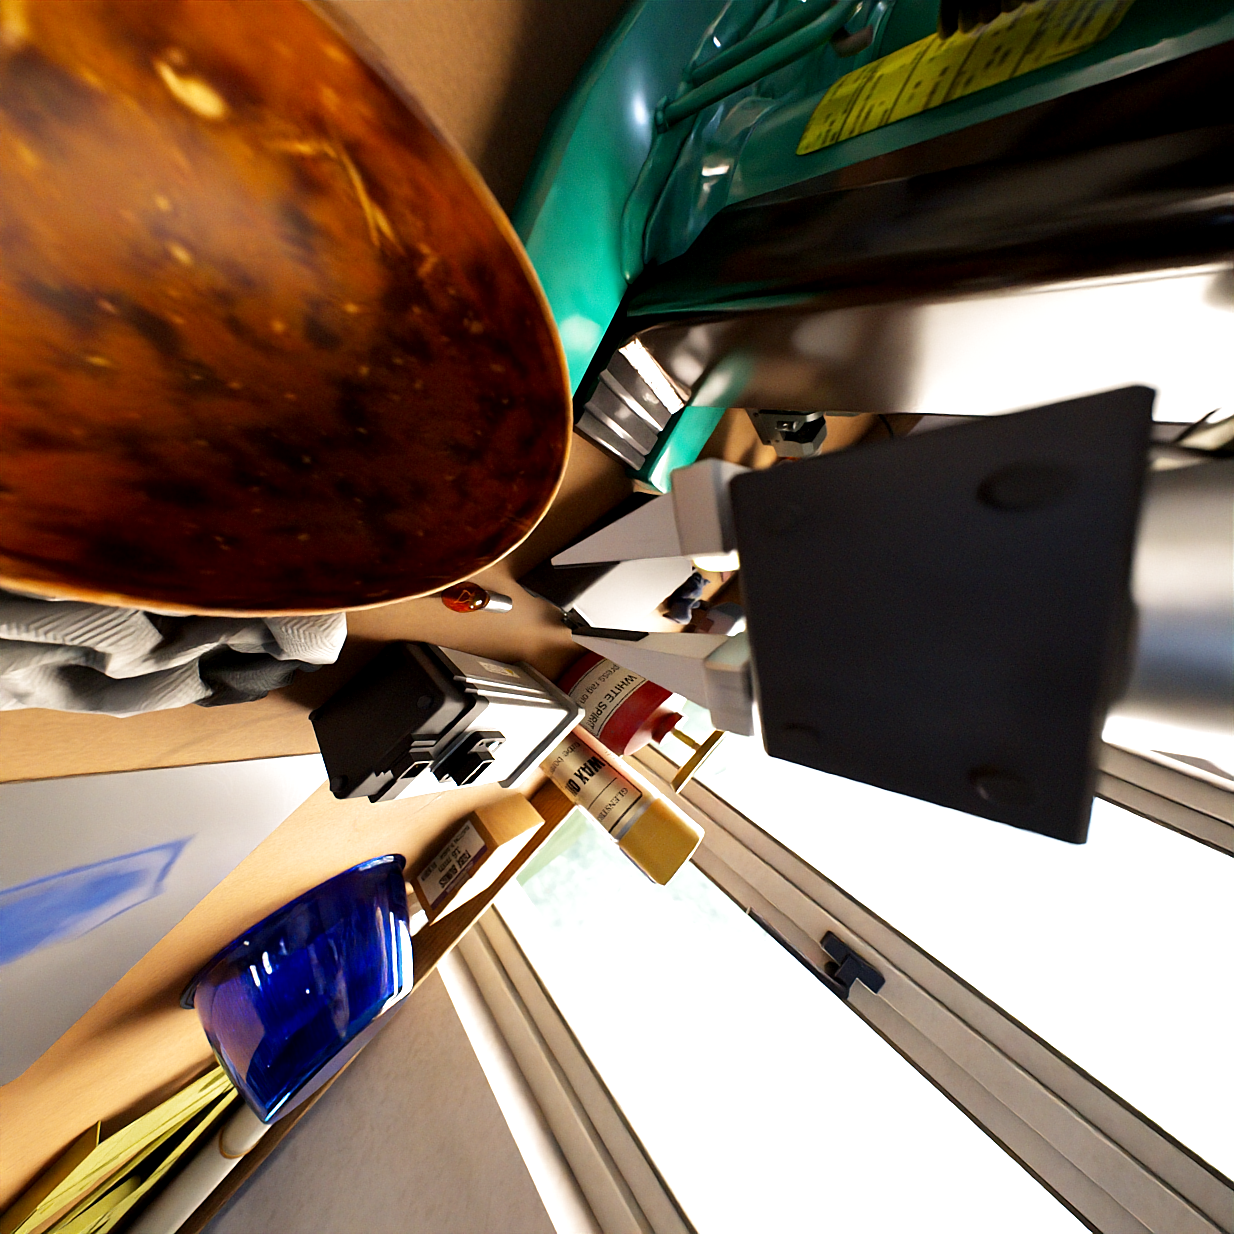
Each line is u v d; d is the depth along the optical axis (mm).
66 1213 264
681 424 212
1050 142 73
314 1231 406
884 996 377
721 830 505
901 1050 363
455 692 153
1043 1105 315
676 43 105
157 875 163
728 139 118
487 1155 390
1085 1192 294
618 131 107
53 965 153
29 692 91
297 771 184
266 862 208
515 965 515
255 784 171
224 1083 307
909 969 387
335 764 143
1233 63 61
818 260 98
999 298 83
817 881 450
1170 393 92
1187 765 364
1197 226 63
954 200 82
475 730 162
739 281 112
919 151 87
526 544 206
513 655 263
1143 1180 284
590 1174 383
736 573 566
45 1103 197
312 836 223
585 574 202
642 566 229
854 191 95
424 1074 446
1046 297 79
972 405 120
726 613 432
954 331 95
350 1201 409
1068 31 75
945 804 51
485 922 558
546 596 197
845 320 104
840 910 429
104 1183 275
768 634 60
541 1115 418
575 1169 388
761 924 417
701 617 464
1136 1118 303
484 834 360
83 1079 206
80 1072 202
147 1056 235
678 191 124
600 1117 409
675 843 275
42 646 89
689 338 137
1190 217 63
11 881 125
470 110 97
